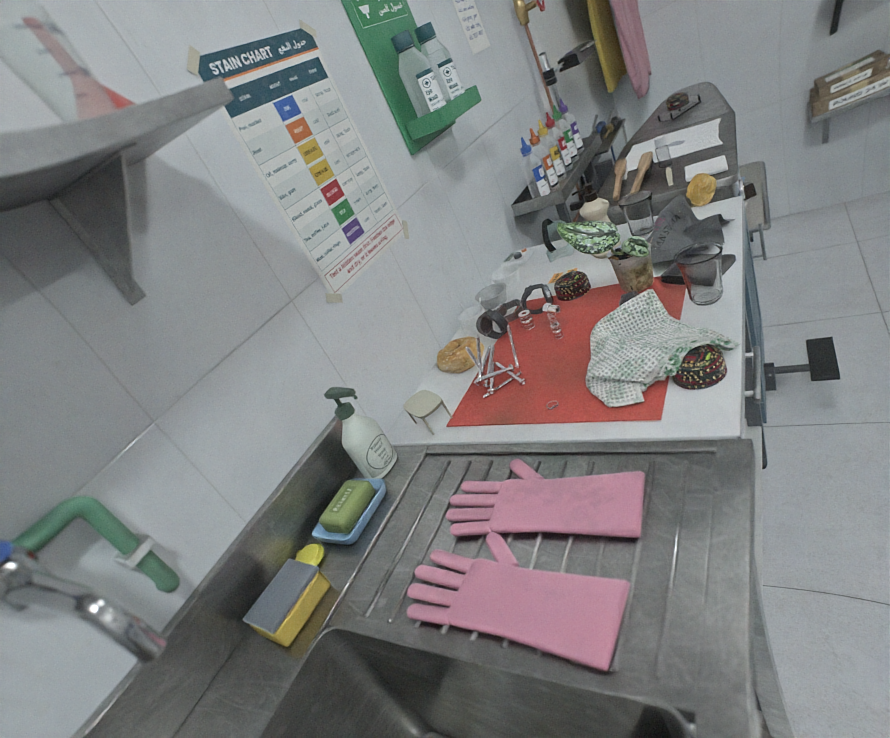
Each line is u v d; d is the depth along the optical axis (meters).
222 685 0.663
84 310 0.610
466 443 0.904
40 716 0.558
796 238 2.607
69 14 0.640
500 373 0.968
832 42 2.374
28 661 0.549
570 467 0.730
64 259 0.597
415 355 1.141
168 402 0.687
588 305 1.101
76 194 0.575
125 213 0.561
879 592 1.242
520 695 0.558
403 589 0.674
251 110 0.834
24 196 0.511
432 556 0.685
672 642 0.488
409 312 1.137
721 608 0.488
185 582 0.681
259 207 0.835
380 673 0.715
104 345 0.626
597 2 2.300
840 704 1.120
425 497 0.807
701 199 1.247
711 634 0.473
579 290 1.138
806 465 1.576
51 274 0.585
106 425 0.620
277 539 0.782
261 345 0.816
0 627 0.534
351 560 0.755
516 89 1.726
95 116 0.453
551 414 0.858
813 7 2.336
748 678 0.434
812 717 1.116
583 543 0.621
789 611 1.275
